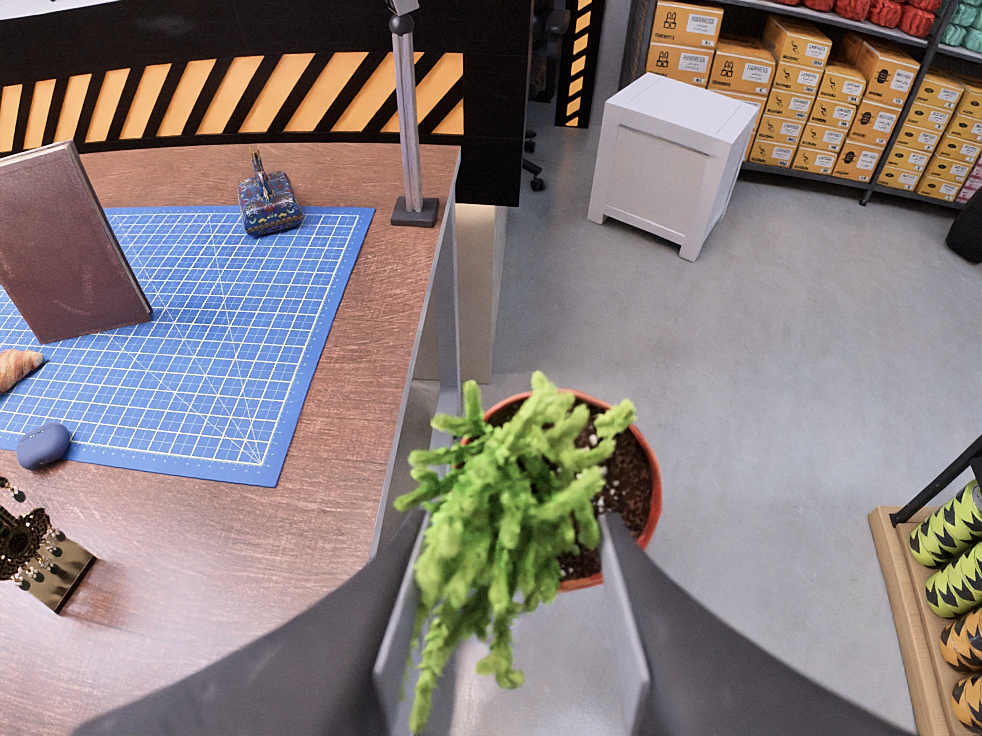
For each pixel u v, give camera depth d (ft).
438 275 3.525
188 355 1.976
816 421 5.117
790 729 0.199
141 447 1.713
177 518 1.568
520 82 2.990
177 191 2.736
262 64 2.977
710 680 0.233
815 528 4.390
